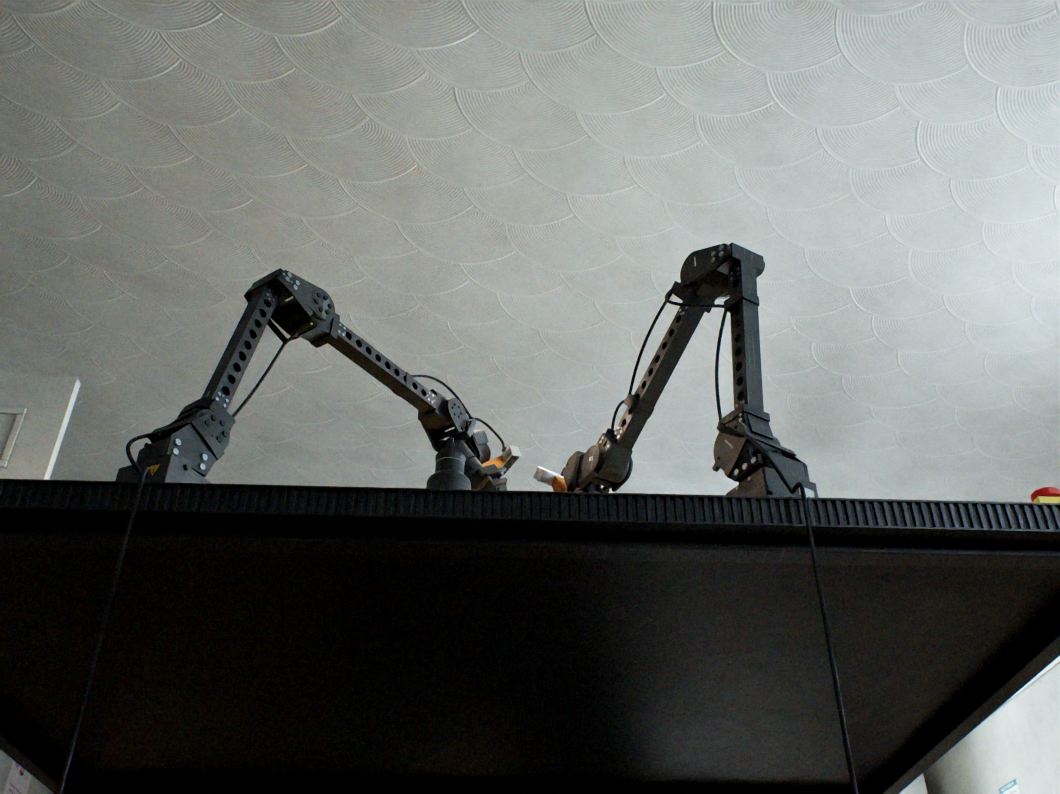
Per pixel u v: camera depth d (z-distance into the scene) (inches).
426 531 53.37
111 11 95.38
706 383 141.07
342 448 154.77
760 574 58.89
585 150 108.30
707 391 142.56
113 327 132.22
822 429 149.88
